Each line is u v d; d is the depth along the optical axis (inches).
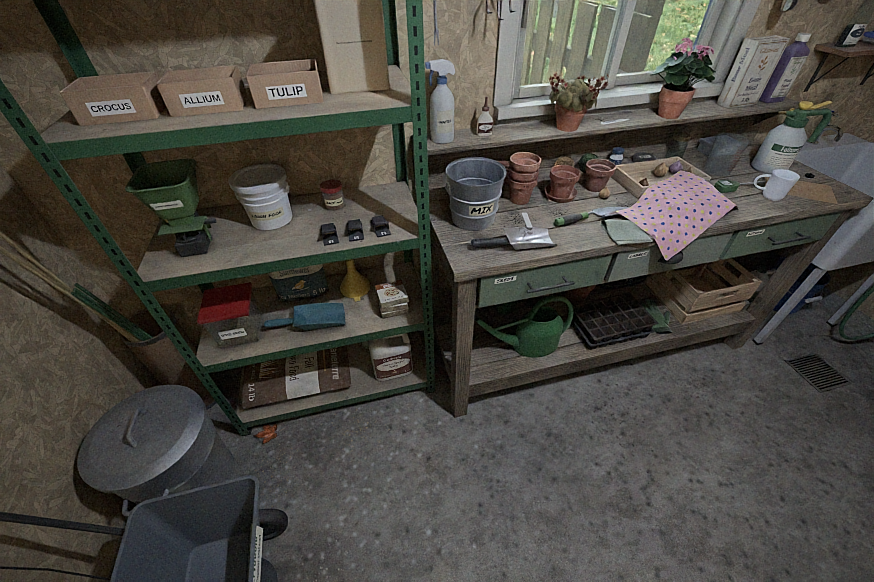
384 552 57.44
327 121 39.17
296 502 62.52
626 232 52.37
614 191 60.95
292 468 66.39
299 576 55.49
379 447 68.82
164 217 45.59
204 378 58.52
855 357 81.25
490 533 59.02
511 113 57.94
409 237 51.39
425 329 63.66
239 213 56.13
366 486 64.13
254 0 43.76
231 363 58.00
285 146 54.80
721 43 60.86
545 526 59.60
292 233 52.40
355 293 66.31
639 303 74.46
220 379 79.44
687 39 55.96
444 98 51.55
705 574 55.02
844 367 79.52
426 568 55.97
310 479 65.05
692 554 56.75
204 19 43.77
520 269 49.90
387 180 61.98
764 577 54.69
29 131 33.65
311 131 39.42
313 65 42.61
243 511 47.92
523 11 51.70
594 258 52.61
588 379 78.28
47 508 45.48
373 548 57.82
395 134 57.26
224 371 80.83
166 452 48.73
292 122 38.43
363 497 62.92
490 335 74.43
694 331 74.47
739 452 67.34
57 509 46.75
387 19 47.79
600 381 77.91
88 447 49.39
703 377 78.26
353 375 74.97
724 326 75.44
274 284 64.01
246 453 68.36
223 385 78.41
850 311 76.38
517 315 78.05
